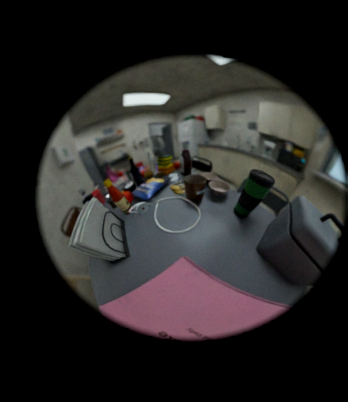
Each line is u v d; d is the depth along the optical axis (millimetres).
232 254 154
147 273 113
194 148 1872
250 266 115
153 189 331
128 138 1819
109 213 172
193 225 225
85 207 94
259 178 137
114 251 106
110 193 177
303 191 384
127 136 1740
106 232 119
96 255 65
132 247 163
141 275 104
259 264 111
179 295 51
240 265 125
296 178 523
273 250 93
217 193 304
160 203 310
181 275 81
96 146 1109
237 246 169
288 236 65
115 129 1242
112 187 179
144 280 95
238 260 137
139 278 96
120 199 210
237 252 156
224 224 230
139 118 1504
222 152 1451
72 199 262
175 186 378
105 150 1460
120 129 1371
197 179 315
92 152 1053
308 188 292
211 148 1599
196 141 1750
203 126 1524
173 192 366
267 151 796
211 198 328
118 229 182
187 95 846
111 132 1213
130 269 109
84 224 61
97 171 1423
